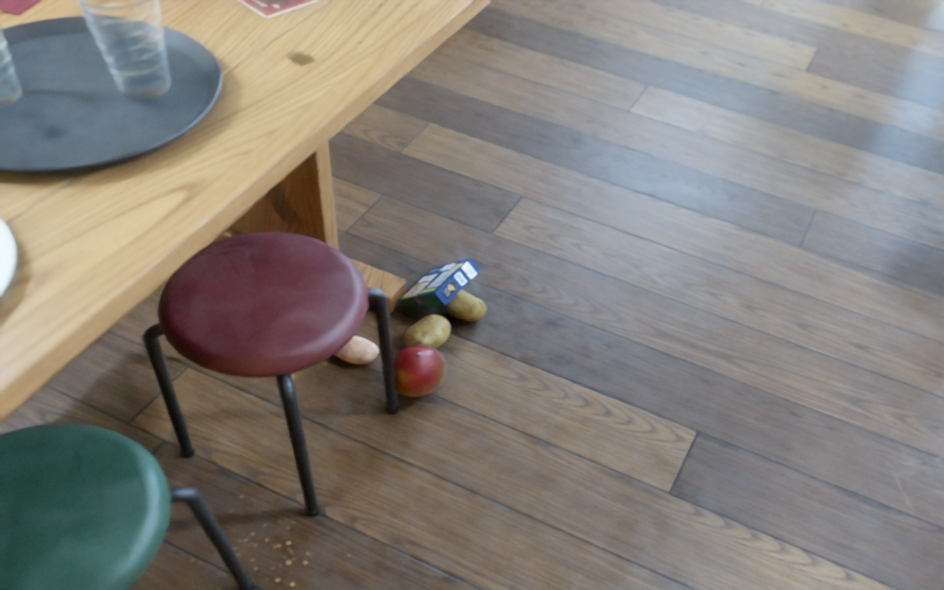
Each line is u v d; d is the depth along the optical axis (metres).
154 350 1.294
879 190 2.248
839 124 2.440
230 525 1.483
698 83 2.530
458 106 2.364
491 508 1.541
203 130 1.086
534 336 1.822
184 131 1.049
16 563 0.966
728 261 2.023
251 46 1.224
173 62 1.174
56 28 1.196
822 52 2.702
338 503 1.526
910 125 2.462
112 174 1.018
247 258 1.313
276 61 1.202
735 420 1.712
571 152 2.262
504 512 1.538
